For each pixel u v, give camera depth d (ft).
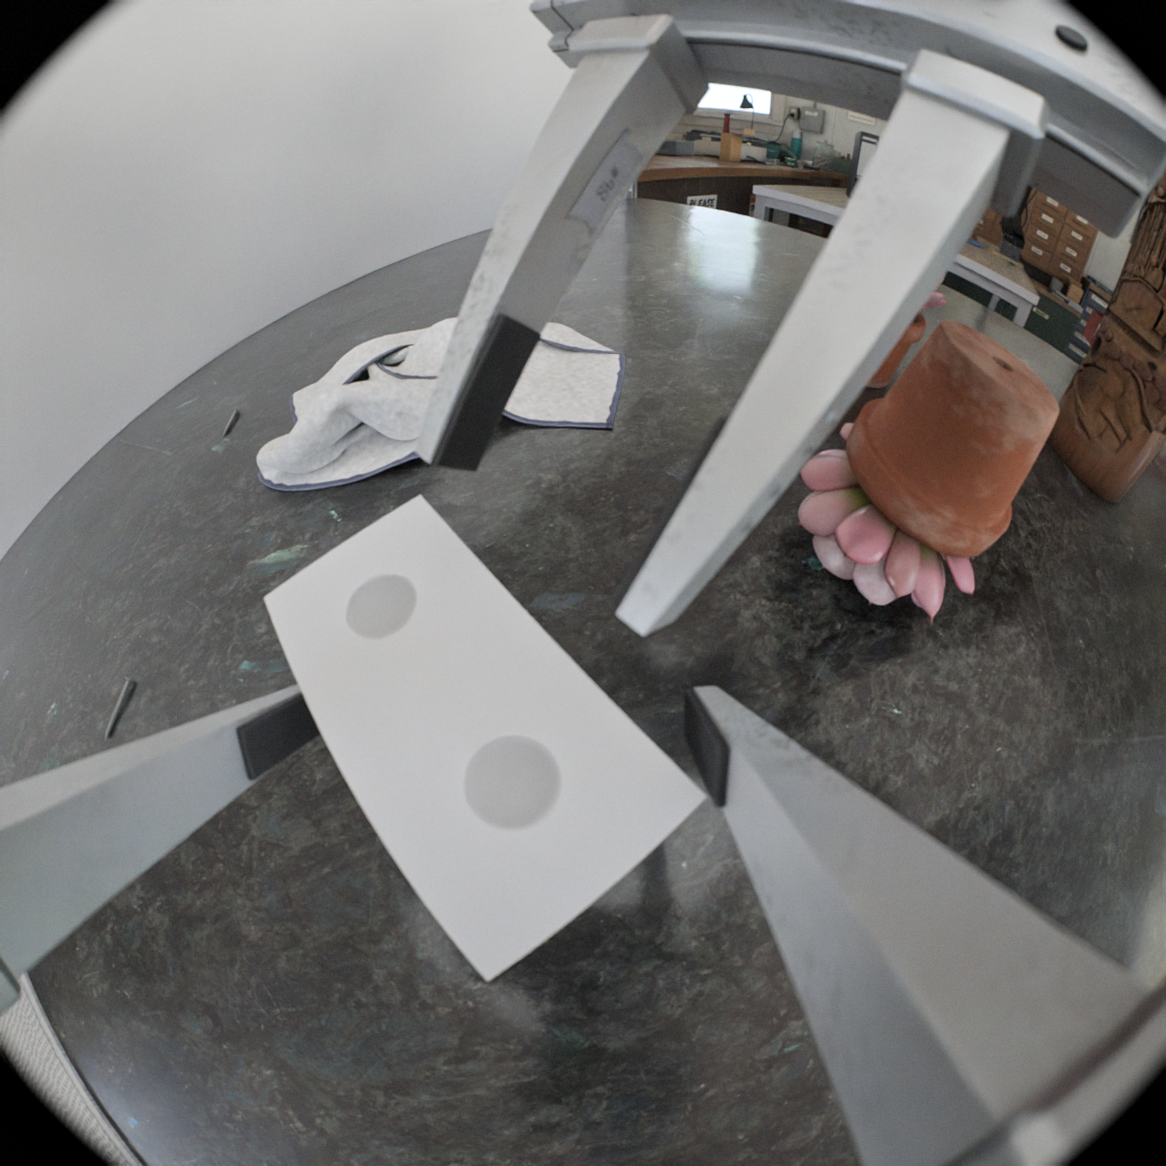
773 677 0.545
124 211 0.677
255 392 1.084
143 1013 0.237
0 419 0.637
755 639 0.577
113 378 1.016
